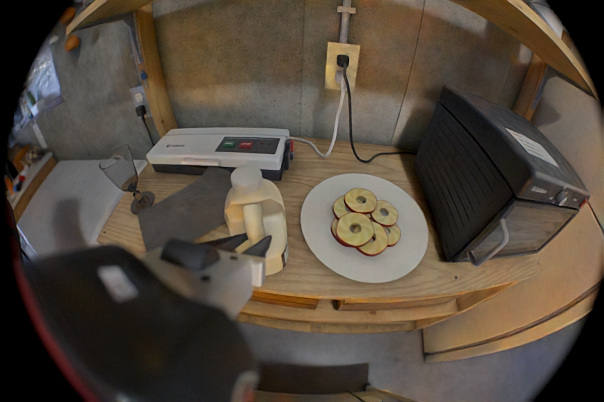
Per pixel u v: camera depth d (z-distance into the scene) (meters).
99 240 0.324
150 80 0.416
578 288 0.158
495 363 0.682
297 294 0.313
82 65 0.363
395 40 0.384
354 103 0.527
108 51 0.363
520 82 0.351
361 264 0.339
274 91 0.520
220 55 0.441
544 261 0.319
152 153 0.434
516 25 0.153
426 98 0.482
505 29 0.216
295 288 0.315
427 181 0.448
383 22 0.356
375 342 0.937
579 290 0.152
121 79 0.453
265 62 0.459
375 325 0.934
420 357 0.844
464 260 0.306
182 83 0.495
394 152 0.577
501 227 0.211
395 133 0.580
